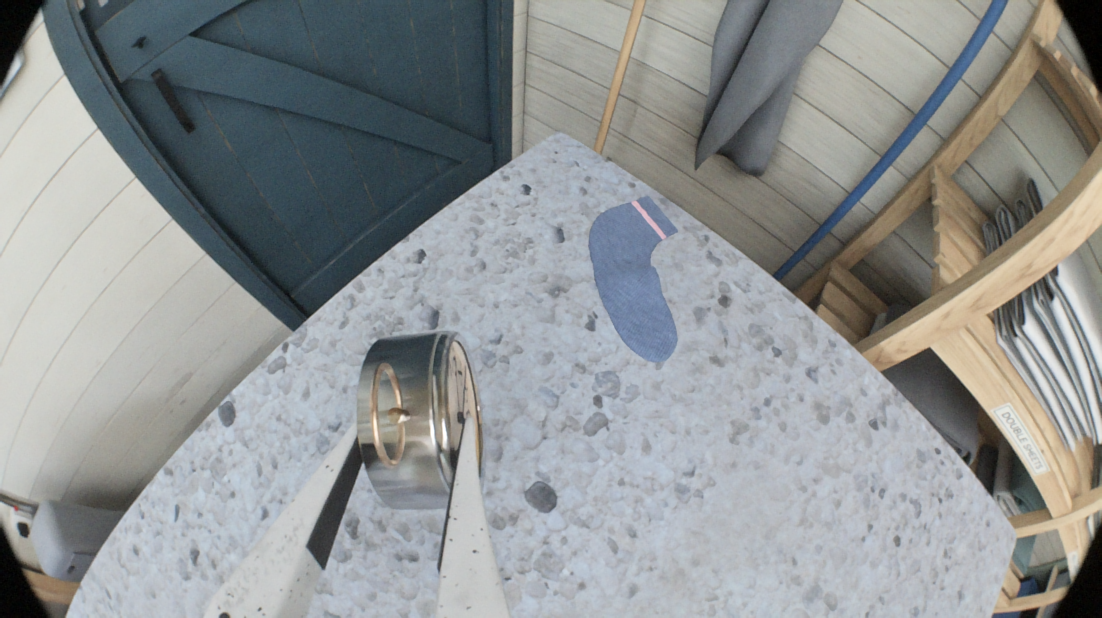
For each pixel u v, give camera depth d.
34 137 0.181
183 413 0.734
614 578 0.261
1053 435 0.237
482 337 0.347
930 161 0.481
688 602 0.252
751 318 0.378
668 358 0.351
